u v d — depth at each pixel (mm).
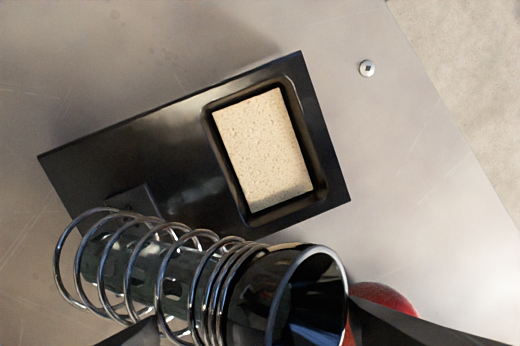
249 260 117
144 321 118
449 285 282
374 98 240
